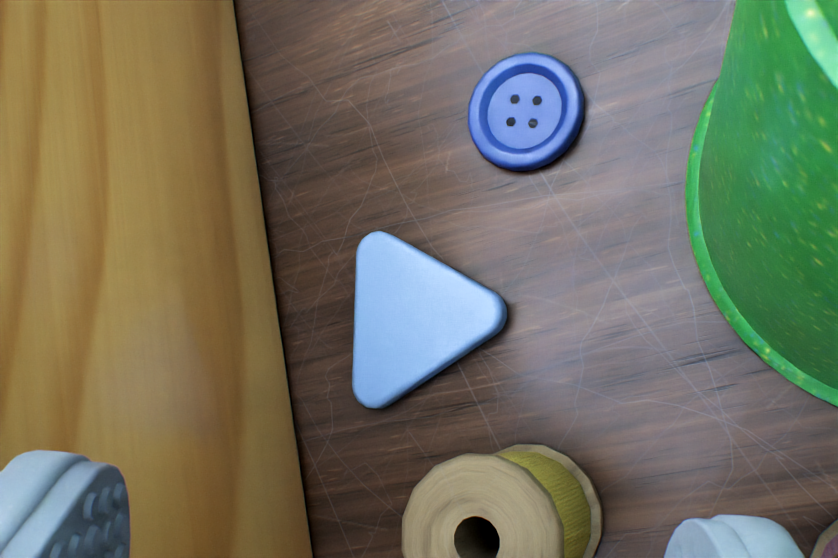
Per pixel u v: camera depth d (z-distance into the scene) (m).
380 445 0.184
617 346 0.166
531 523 0.135
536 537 0.135
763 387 0.154
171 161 0.171
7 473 0.090
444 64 0.187
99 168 0.152
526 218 0.176
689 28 0.167
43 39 0.146
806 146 0.074
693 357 0.160
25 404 0.125
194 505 0.154
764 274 0.118
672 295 0.162
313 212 0.196
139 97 0.167
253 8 0.209
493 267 0.177
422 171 0.186
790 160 0.080
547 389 0.170
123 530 0.102
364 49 0.196
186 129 0.179
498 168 0.179
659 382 0.162
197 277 0.170
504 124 0.177
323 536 0.187
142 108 0.167
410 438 0.181
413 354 0.176
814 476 0.150
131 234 0.155
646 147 0.167
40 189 0.138
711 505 0.156
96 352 0.141
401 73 0.191
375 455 0.184
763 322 0.140
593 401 0.166
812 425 0.151
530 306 0.173
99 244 0.147
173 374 0.157
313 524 0.188
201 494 0.156
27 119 0.139
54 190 0.141
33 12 0.146
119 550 0.103
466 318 0.173
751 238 0.112
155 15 0.178
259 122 0.205
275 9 0.207
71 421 0.133
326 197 0.195
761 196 0.096
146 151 0.165
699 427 0.158
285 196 0.200
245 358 0.179
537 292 0.173
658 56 0.168
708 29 0.165
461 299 0.173
